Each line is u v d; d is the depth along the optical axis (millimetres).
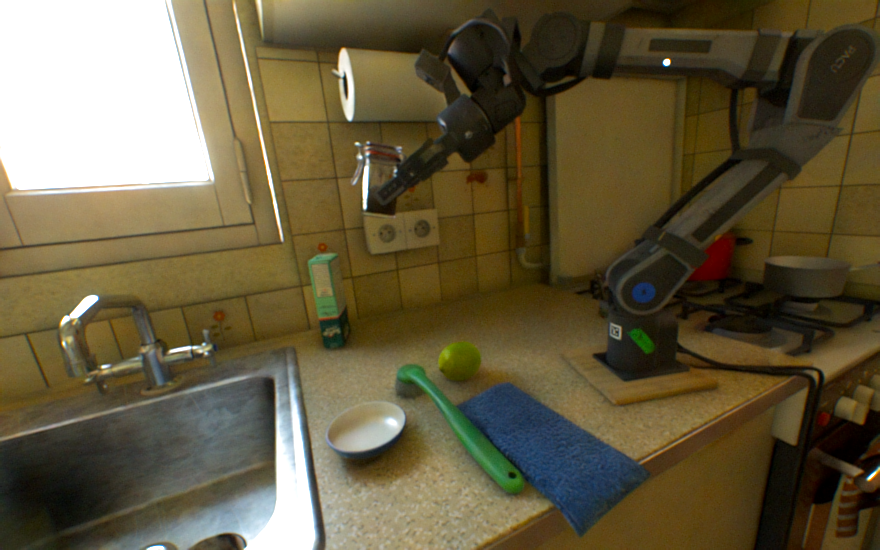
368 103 602
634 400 444
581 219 982
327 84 699
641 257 503
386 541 294
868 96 732
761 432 544
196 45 631
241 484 588
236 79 670
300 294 757
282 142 686
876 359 598
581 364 531
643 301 450
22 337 584
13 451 490
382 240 784
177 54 628
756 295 895
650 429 396
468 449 372
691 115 1037
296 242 733
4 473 488
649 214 1097
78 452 520
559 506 307
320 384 557
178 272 667
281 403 509
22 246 622
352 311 814
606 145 975
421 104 640
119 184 630
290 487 356
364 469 374
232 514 532
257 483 588
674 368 489
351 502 335
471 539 289
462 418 404
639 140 1025
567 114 902
